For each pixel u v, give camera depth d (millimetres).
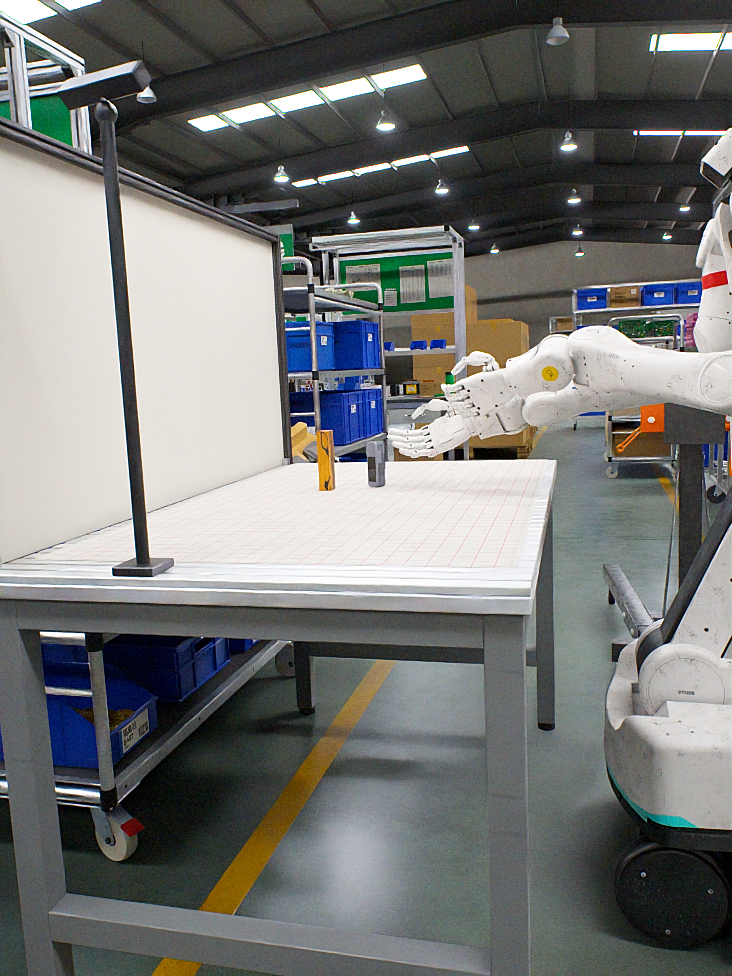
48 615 1111
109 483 1451
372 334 4968
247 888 1581
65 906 1197
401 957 1063
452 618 972
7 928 1496
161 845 1741
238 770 2057
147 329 1583
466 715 2323
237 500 1681
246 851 1704
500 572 1013
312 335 3849
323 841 1730
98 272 1422
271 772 2040
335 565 1083
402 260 6814
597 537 4582
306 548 1192
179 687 2037
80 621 1099
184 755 2152
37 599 1100
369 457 1779
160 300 1634
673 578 3665
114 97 1005
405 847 1695
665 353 1294
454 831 1746
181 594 1045
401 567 1056
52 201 1298
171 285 1679
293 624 1023
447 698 2447
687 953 1359
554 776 1959
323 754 2122
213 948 1124
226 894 1566
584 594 3475
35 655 1162
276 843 1728
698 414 2406
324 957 1083
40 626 1116
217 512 1543
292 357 3962
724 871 1334
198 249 1800
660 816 1312
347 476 1988
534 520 1336
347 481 1897
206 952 1128
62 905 1199
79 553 1226
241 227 1989
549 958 1362
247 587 1025
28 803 1165
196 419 1785
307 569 1075
